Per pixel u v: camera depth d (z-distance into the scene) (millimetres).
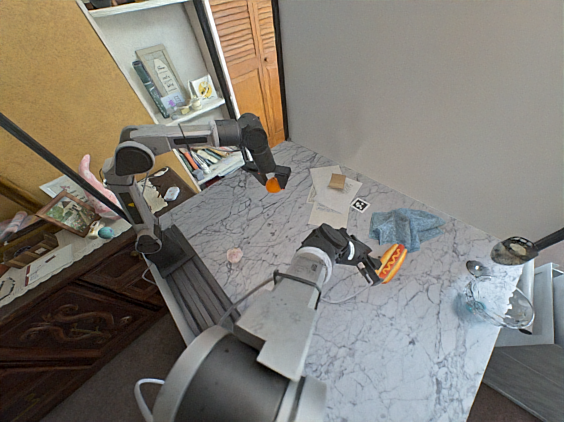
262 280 617
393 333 495
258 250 687
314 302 177
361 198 790
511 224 574
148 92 1121
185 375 108
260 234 729
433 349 467
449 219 688
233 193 886
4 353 828
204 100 1329
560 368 616
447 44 452
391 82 581
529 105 418
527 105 420
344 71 662
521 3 354
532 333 637
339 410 419
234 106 1440
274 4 680
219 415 98
